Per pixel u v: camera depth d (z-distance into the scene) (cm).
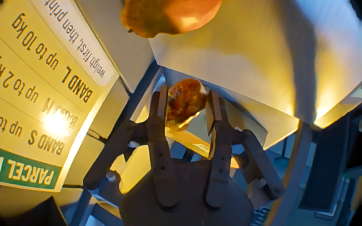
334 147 130.6
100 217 31.6
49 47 14.3
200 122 42.8
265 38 15.5
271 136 52.3
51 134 18.7
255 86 23.3
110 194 10.4
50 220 20.2
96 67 22.6
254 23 14.6
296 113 23.2
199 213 9.6
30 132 15.3
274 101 23.9
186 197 10.2
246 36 16.6
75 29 16.5
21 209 15.3
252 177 12.6
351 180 151.0
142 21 9.6
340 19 8.3
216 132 13.5
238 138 13.9
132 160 55.1
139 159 60.6
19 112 13.2
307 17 10.6
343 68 11.8
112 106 31.0
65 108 19.9
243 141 13.2
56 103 18.1
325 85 15.4
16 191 14.5
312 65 14.5
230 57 20.8
